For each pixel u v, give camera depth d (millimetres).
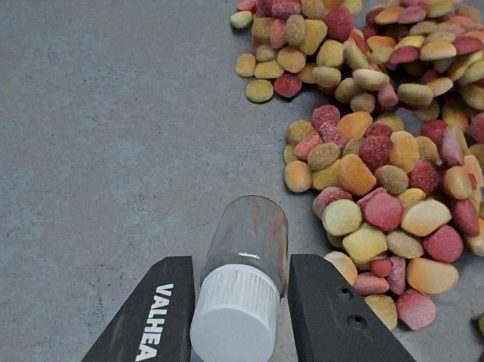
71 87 376
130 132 350
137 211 309
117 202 312
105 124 353
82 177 323
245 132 354
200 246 295
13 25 420
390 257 270
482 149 320
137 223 303
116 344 119
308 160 301
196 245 295
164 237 298
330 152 292
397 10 389
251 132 355
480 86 350
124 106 365
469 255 299
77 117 356
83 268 283
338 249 298
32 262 284
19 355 252
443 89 324
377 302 259
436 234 254
